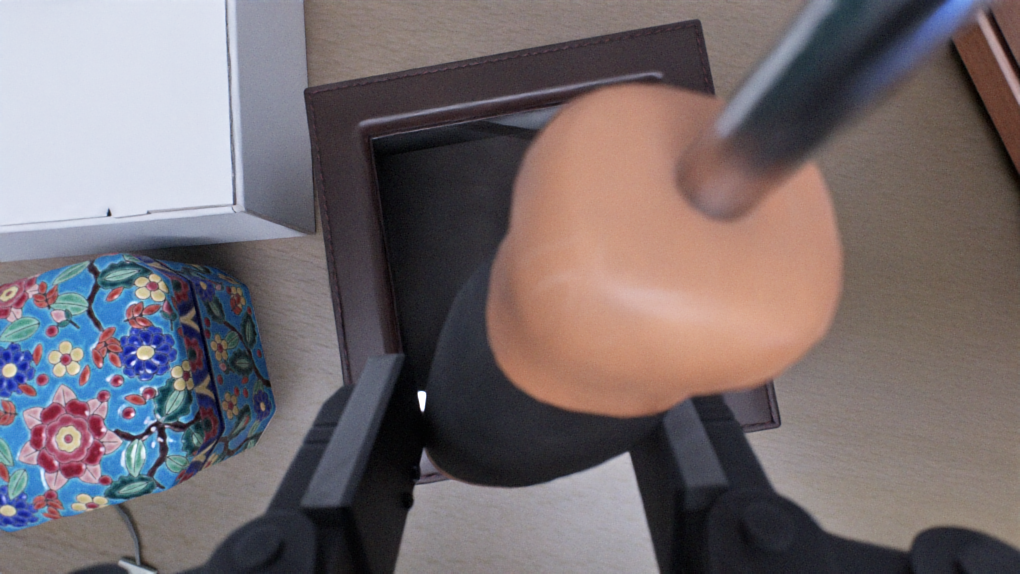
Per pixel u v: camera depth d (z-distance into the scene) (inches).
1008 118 11.38
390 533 3.22
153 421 9.26
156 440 9.24
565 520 12.10
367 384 3.55
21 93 9.61
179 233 11.17
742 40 12.77
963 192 12.32
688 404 3.09
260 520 2.54
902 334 12.13
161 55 9.57
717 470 2.63
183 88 9.51
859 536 11.85
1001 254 12.18
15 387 9.32
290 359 12.60
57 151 9.51
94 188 9.43
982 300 12.12
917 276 12.22
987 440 11.90
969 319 12.10
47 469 9.22
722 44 12.78
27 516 9.35
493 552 12.11
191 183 9.37
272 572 2.28
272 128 10.90
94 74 9.59
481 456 2.96
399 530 3.41
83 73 9.60
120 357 9.33
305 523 2.50
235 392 11.09
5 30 9.71
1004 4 10.78
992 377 11.99
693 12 12.86
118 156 9.46
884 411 12.02
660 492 2.88
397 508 3.40
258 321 12.69
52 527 12.51
